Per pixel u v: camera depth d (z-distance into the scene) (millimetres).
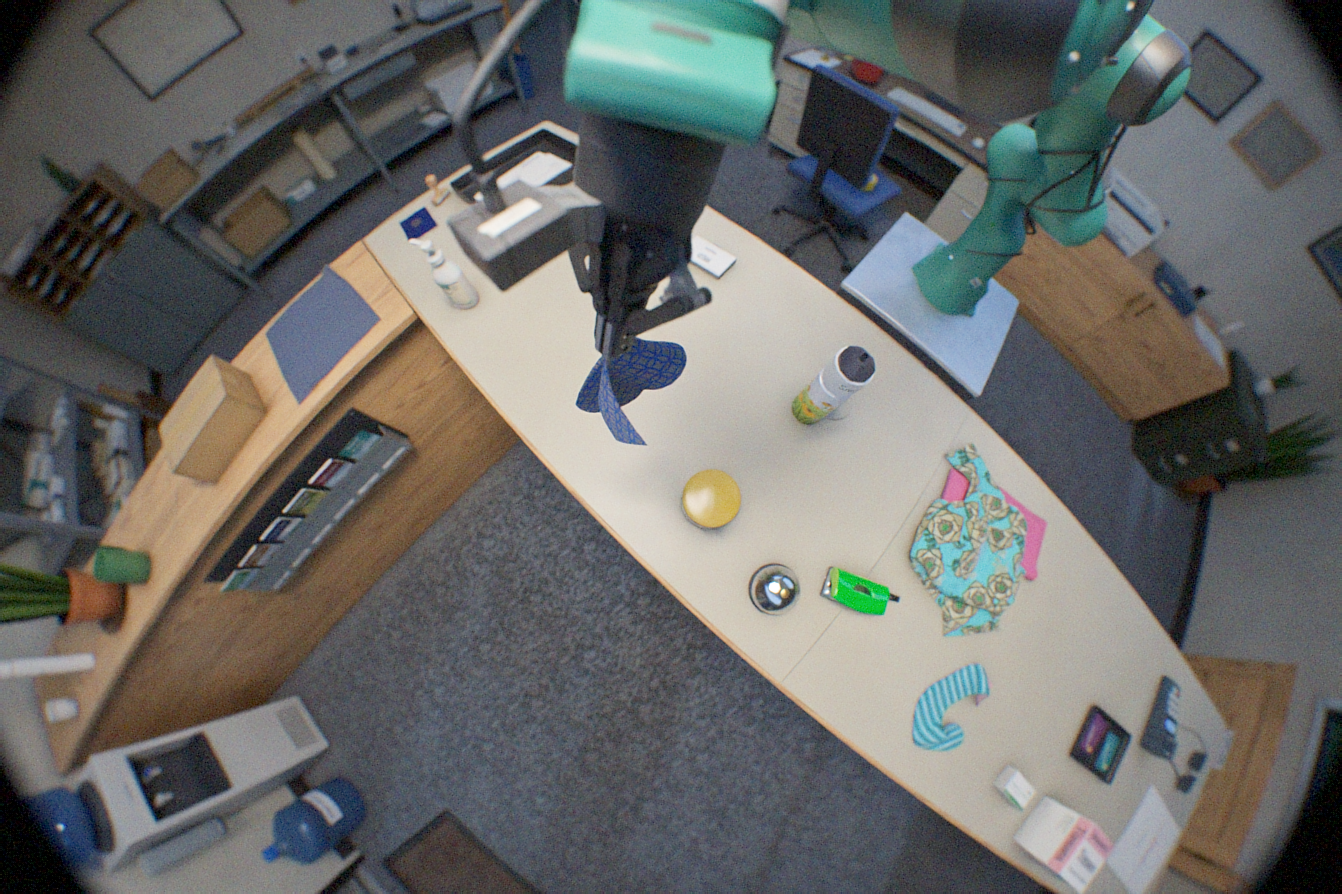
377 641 1327
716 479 534
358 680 1259
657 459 646
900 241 795
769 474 639
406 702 1247
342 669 1269
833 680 526
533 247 144
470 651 1342
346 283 777
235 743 768
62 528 557
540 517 1536
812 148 1448
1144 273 1203
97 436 1056
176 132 1088
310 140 1687
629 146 141
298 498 748
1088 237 392
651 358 318
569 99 91
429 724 1223
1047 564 575
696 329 730
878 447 656
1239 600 937
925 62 97
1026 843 362
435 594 1413
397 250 811
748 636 552
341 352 710
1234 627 892
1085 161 317
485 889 958
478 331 727
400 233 832
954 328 716
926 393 694
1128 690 467
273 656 1051
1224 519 1262
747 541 602
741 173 2254
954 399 691
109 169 864
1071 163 332
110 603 442
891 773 465
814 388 570
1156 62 130
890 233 803
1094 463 1623
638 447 652
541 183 873
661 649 1372
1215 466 1168
